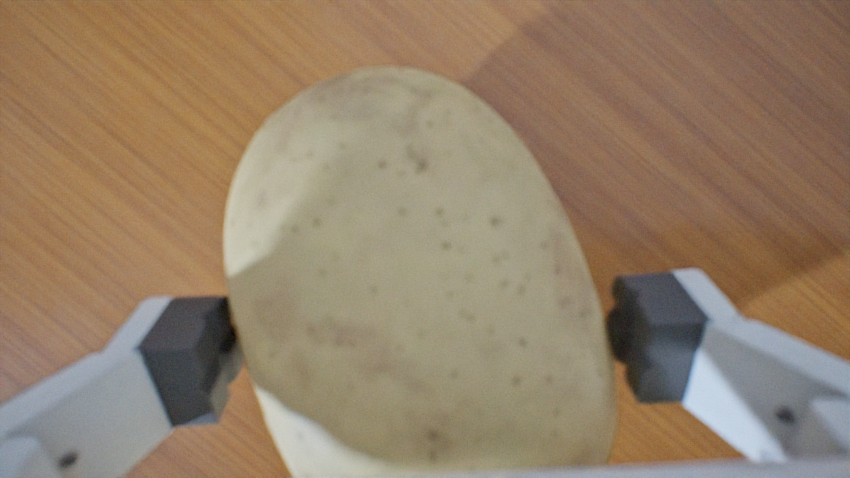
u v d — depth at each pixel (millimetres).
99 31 130
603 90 134
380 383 75
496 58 133
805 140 135
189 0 131
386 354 74
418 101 84
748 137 135
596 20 133
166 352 81
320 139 81
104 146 131
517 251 78
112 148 131
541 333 78
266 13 131
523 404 76
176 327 86
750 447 79
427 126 81
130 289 133
